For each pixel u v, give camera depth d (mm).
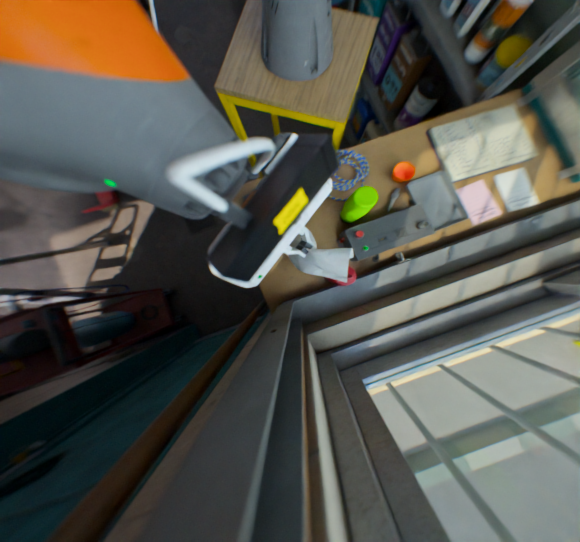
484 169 486
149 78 76
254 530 85
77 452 448
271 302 486
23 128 69
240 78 491
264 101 495
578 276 330
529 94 501
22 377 758
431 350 312
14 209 1482
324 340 366
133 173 92
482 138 494
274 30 408
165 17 1572
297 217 110
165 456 179
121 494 103
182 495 67
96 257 1456
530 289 354
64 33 58
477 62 596
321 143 90
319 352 365
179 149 91
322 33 418
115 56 67
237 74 492
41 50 57
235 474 68
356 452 164
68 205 1482
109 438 460
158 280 1442
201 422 212
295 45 420
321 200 198
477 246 441
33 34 55
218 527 54
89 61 63
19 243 1466
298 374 199
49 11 55
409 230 432
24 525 309
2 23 52
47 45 57
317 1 366
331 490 121
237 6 1573
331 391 251
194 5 1576
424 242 493
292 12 372
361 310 400
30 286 1446
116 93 71
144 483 157
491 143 490
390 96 924
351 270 321
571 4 544
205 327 1419
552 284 337
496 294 355
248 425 90
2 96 61
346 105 485
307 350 299
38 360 762
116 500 100
